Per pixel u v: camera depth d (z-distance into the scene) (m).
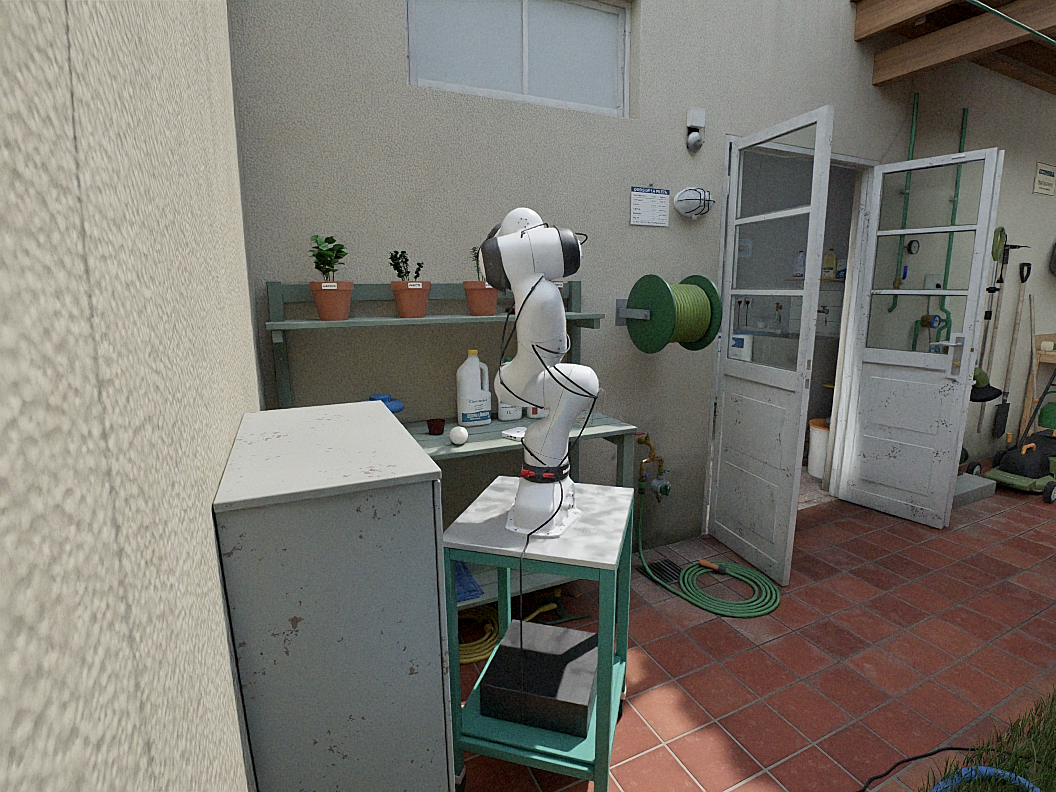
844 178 4.902
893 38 2.824
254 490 0.623
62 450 0.231
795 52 2.547
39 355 0.218
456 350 2.090
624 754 1.500
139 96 0.418
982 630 2.007
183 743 0.369
